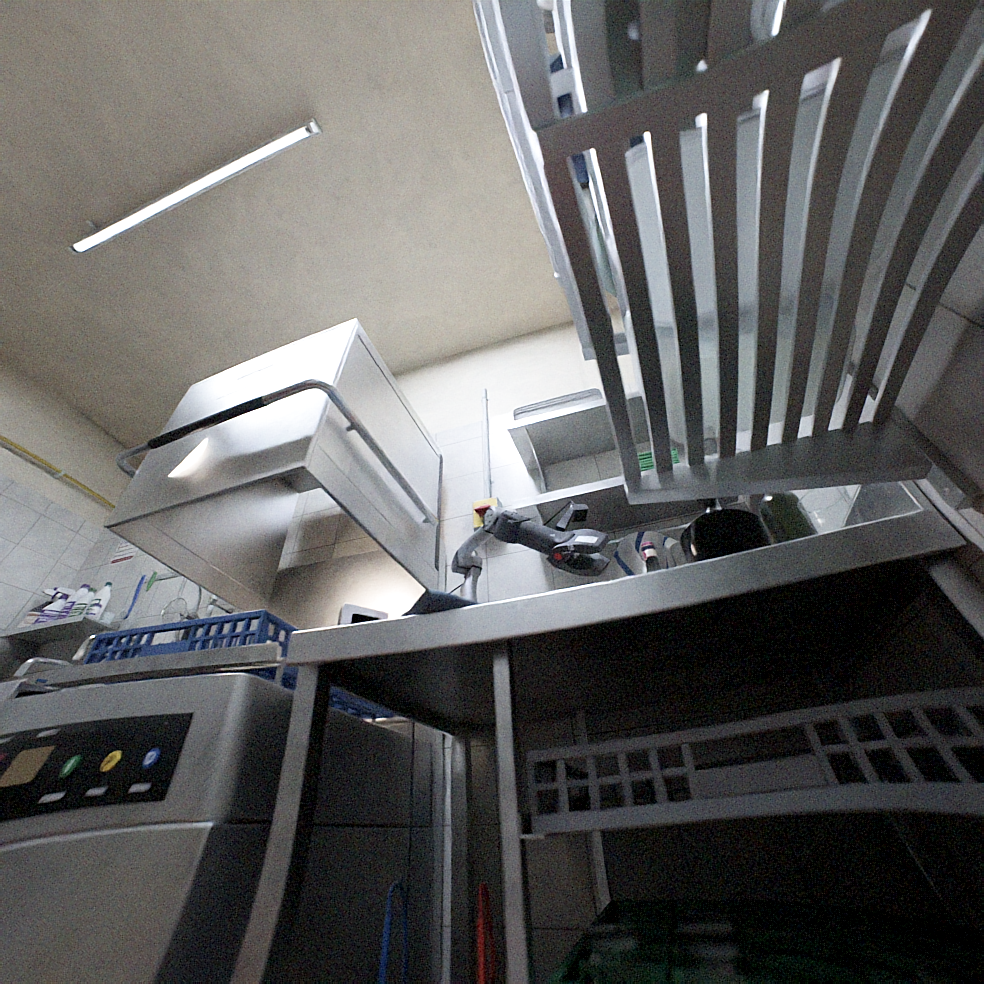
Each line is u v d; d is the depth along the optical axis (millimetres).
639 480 590
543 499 1300
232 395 1304
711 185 321
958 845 659
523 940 399
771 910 680
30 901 524
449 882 946
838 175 315
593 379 1936
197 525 1380
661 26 252
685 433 533
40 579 2143
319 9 1327
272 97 1478
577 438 1605
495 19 464
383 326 2264
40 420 2324
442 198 1796
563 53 488
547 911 864
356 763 806
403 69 1438
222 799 537
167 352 2276
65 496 2356
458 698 922
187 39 1372
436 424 2071
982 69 280
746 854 827
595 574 1060
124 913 477
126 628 1873
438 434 2021
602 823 459
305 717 623
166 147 1573
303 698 644
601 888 805
